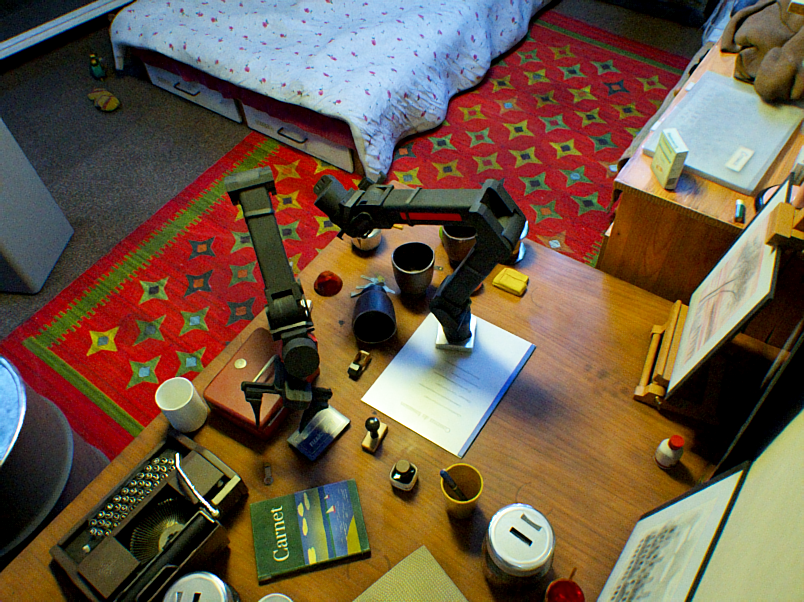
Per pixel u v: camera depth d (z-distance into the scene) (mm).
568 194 2760
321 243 2686
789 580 512
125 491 1281
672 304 1510
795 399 873
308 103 2631
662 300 1518
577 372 1422
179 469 1203
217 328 2468
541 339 1476
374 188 1258
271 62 2743
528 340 1477
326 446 1342
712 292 1250
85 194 2954
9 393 1508
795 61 1415
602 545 1208
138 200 2909
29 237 2532
